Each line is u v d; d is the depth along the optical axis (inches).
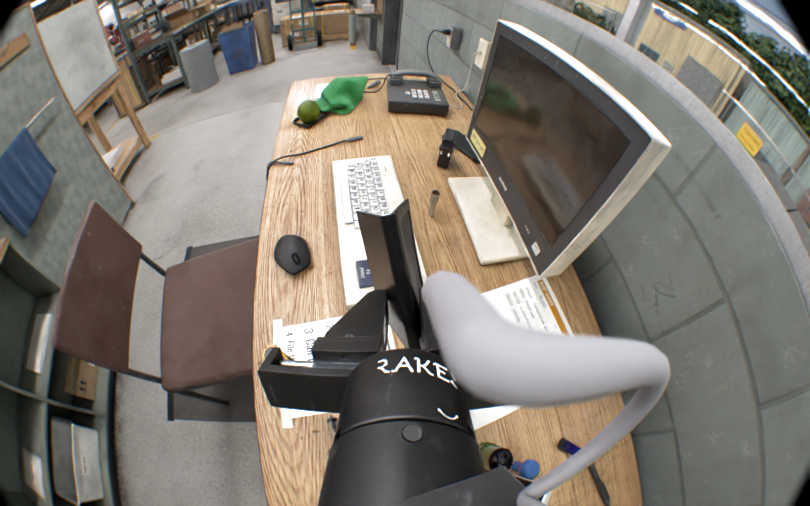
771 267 4.90
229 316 26.36
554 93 12.09
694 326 11.02
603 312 20.68
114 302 16.69
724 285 8.60
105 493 18.05
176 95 96.83
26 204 15.56
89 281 13.66
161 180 62.80
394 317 8.04
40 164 18.01
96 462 20.02
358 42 131.22
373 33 114.02
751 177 6.36
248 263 29.92
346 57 114.31
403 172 25.29
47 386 14.31
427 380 3.65
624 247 17.71
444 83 37.78
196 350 23.81
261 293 17.92
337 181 22.80
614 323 19.30
